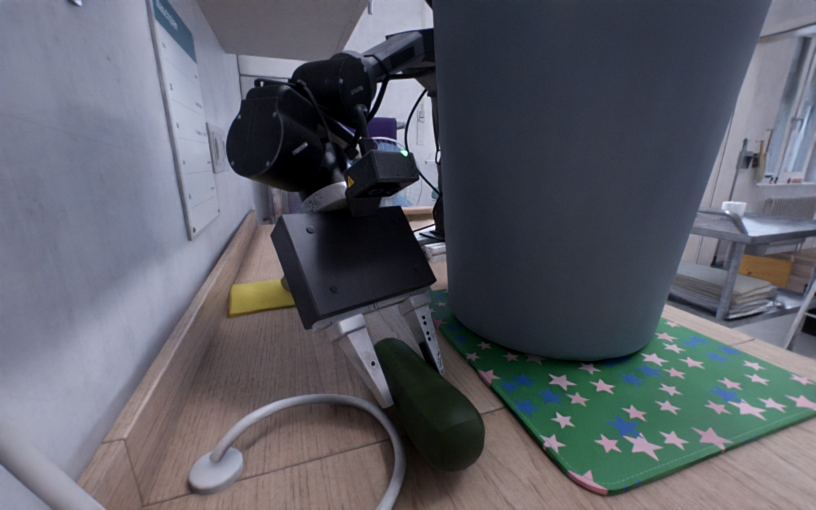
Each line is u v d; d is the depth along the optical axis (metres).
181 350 0.294
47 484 0.109
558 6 0.243
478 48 0.288
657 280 0.314
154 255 0.326
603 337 0.322
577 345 0.326
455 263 0.390
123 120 0.288
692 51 0.239
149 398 0.226
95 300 0.224
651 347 0.371
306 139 0.268
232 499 0.209
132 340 0.268
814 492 0.214
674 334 0.399
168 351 0.277
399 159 0.252
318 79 0.300
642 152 0.262
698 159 0.277
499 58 0.276
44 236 0.183
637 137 0.258
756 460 0.237
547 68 0.258
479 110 0.303
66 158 0.208
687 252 3.343
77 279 0.207
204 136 0.559
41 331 0.174
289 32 0.770
